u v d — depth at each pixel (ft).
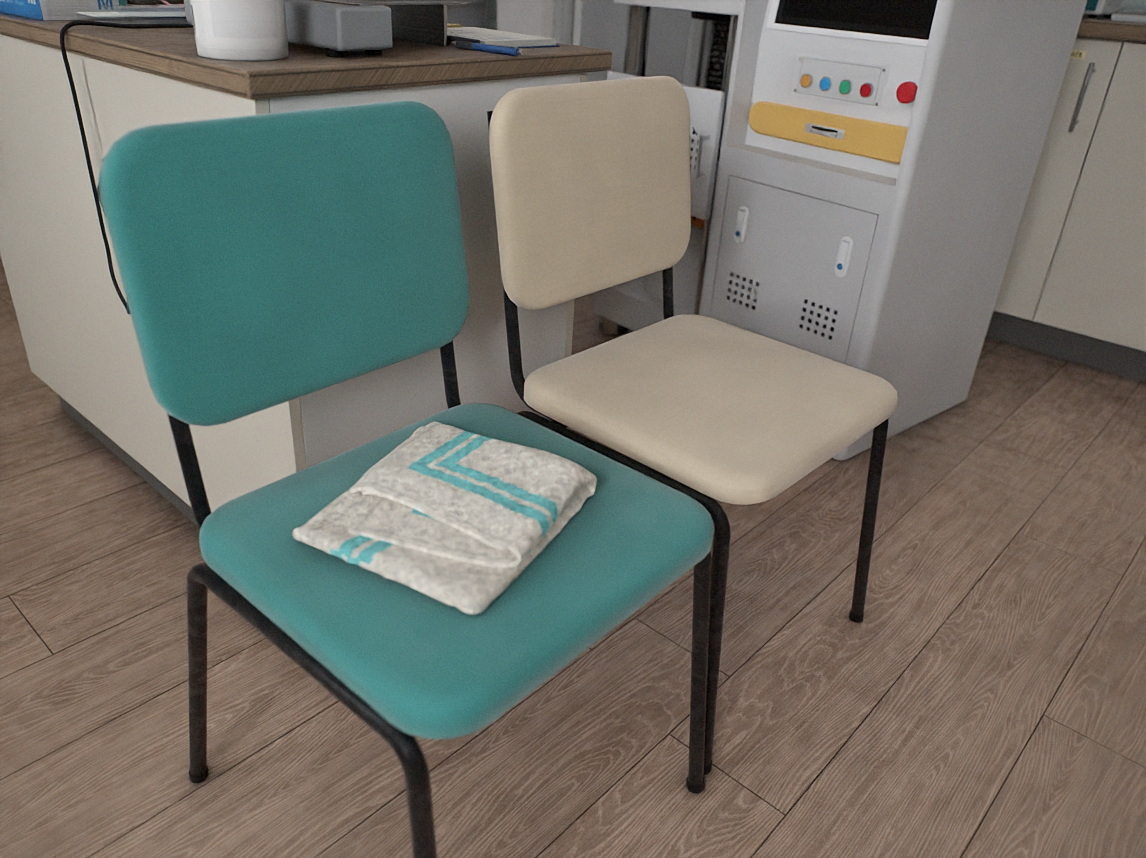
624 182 4.254
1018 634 4.870
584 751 4.016
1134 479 6.455
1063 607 5.097
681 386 4.000
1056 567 5.442
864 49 5.702
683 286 7.762
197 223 2.746
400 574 2.645
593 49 4.378
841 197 5.875
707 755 3.891
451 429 3.336
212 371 2.891
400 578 2.675
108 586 4.876
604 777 3.893
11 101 4.906
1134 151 7.372
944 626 4.901
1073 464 6.616
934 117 5.383
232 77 3.143
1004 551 5.569
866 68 5.720
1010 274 8.353
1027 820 3.794
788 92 6.226
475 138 3.996
